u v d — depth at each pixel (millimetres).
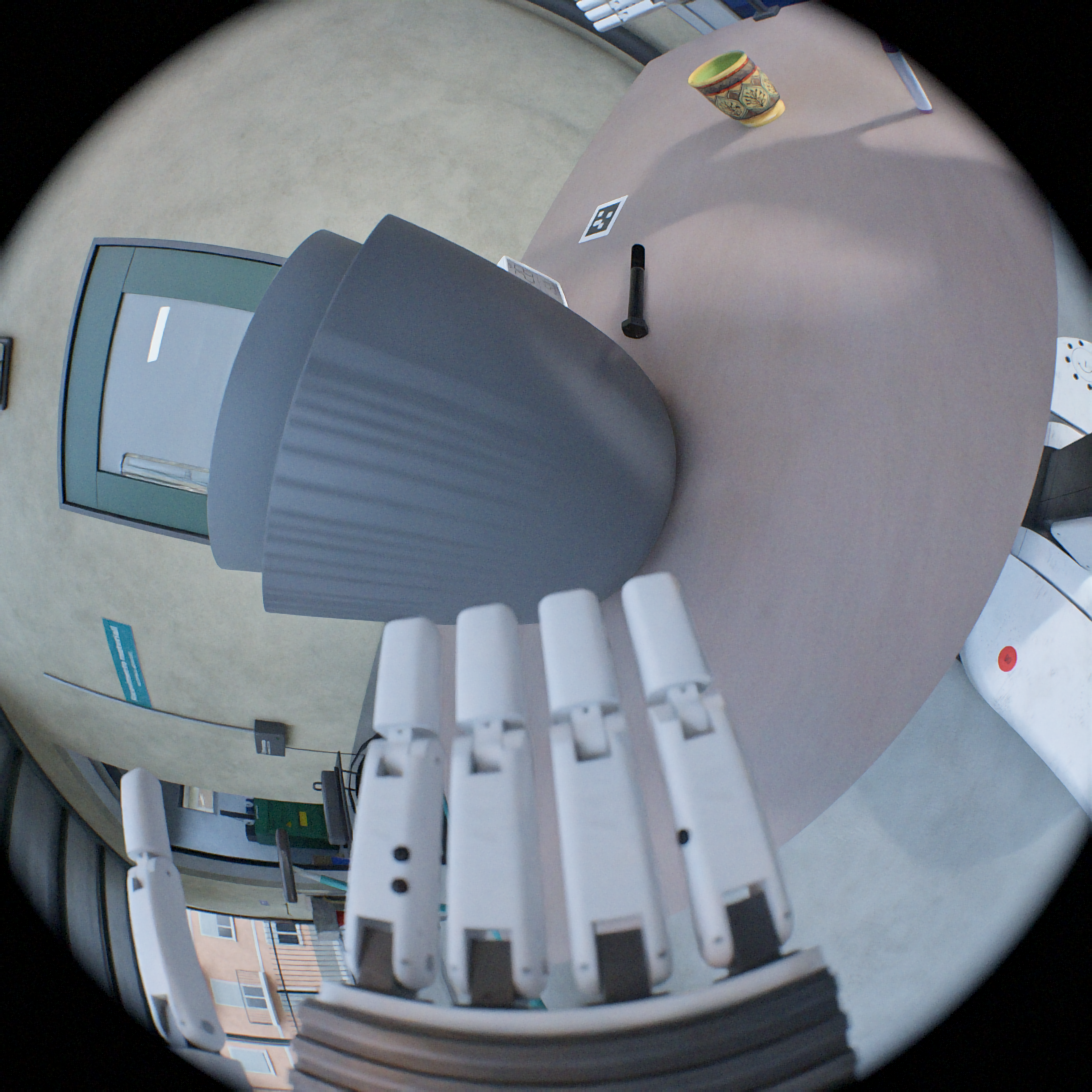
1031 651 181
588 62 626
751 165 238
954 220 87
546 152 859
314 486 145
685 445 297
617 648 320
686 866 51
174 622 1196
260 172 579
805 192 193
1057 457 154
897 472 157
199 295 730
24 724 802
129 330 654
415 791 67
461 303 161
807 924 497
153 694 1281
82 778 1276
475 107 688
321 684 1663
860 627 167
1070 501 125
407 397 151
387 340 141
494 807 62
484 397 170
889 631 152
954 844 311
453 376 160
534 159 866
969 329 106
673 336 322
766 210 231
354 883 50
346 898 3717
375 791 67
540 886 55
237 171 537
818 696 179
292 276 132
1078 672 110
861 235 159
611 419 215
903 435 154
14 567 622
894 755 520
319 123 552
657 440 245
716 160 279
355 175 723
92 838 1426
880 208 138
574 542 225
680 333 315
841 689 168
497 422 176
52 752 998
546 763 362
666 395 321
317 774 2008
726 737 64
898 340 151
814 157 174
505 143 804
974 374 109
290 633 1464
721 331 276
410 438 157
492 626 93
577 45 562
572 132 826
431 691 87
